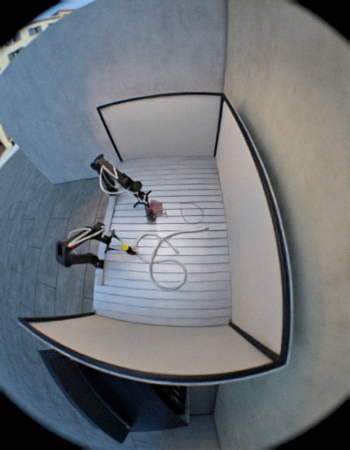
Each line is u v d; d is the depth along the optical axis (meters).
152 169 1.352
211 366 0.316
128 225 1.129
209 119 1.027
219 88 1.177
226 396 0.730
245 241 0.695
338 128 0.190
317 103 0.229
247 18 0.241
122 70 0.966
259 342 0.404
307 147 0.345
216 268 0.959
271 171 0.619
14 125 1.066
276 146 0.540
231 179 0.910
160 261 0.988
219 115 0.968
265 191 0.456
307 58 0.153
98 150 1.962
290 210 0.491
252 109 0.693
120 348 0.416
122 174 0.923
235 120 0.652
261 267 0.509
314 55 0.116
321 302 0.270
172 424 0.443
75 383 0.523
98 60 0.792
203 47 0.767
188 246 1.035
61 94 1.018
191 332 0.693
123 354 0.371
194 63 0.940
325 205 0.301
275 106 0.463
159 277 0.958
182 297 0.895
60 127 1.450
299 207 0.433
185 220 1.112
